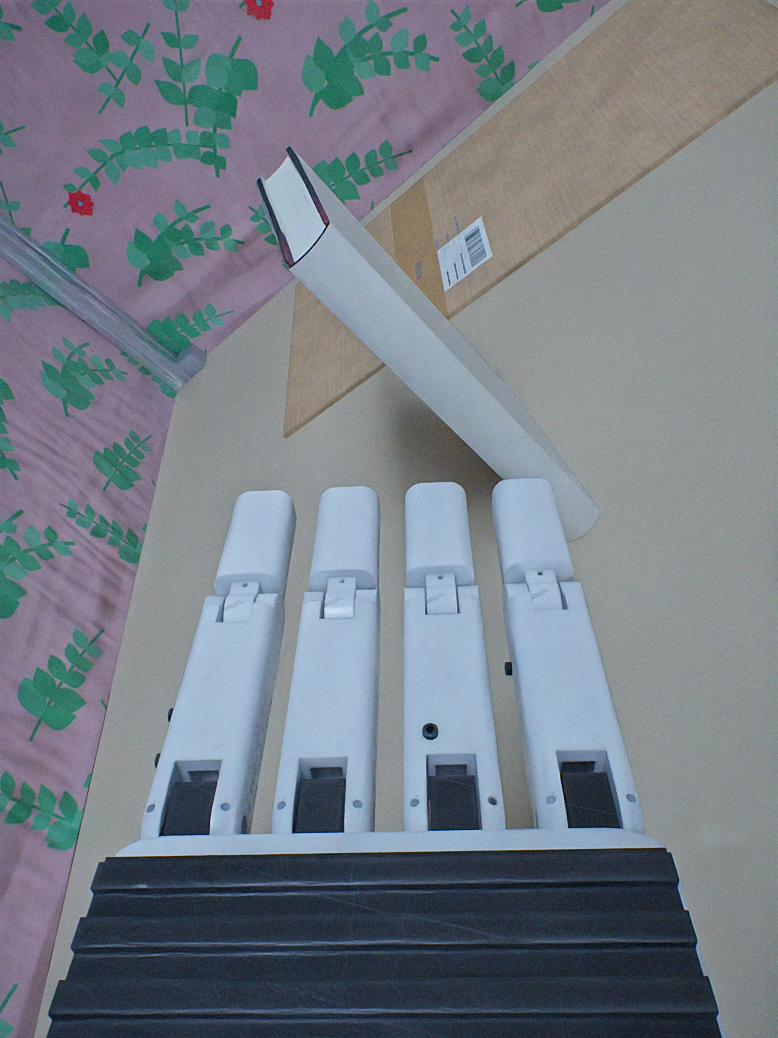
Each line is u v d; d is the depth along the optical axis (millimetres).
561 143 661
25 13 741
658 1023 80
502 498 168
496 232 654
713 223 479
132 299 956
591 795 113
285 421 734
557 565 152
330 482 624
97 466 826
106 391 905
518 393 520
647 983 82
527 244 609
